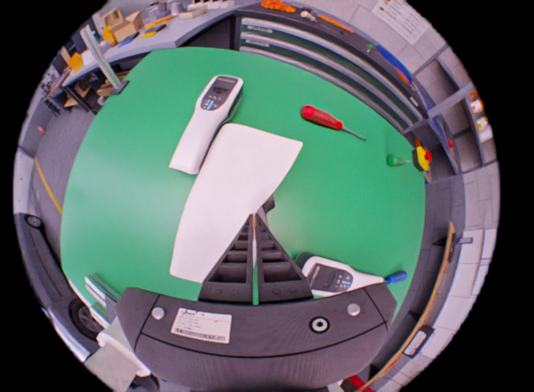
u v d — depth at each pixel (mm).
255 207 178
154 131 266
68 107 853
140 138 260
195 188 223
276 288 67
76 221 201
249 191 202
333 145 311
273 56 509
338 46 358
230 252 101
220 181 215
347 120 332
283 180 283
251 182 204
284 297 62
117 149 248
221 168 218
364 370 408
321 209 284
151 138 263
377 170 322
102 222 220
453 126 403
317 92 335
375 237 292
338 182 298
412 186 344
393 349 369
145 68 291
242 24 368
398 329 511
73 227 195
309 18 298
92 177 228
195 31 357
